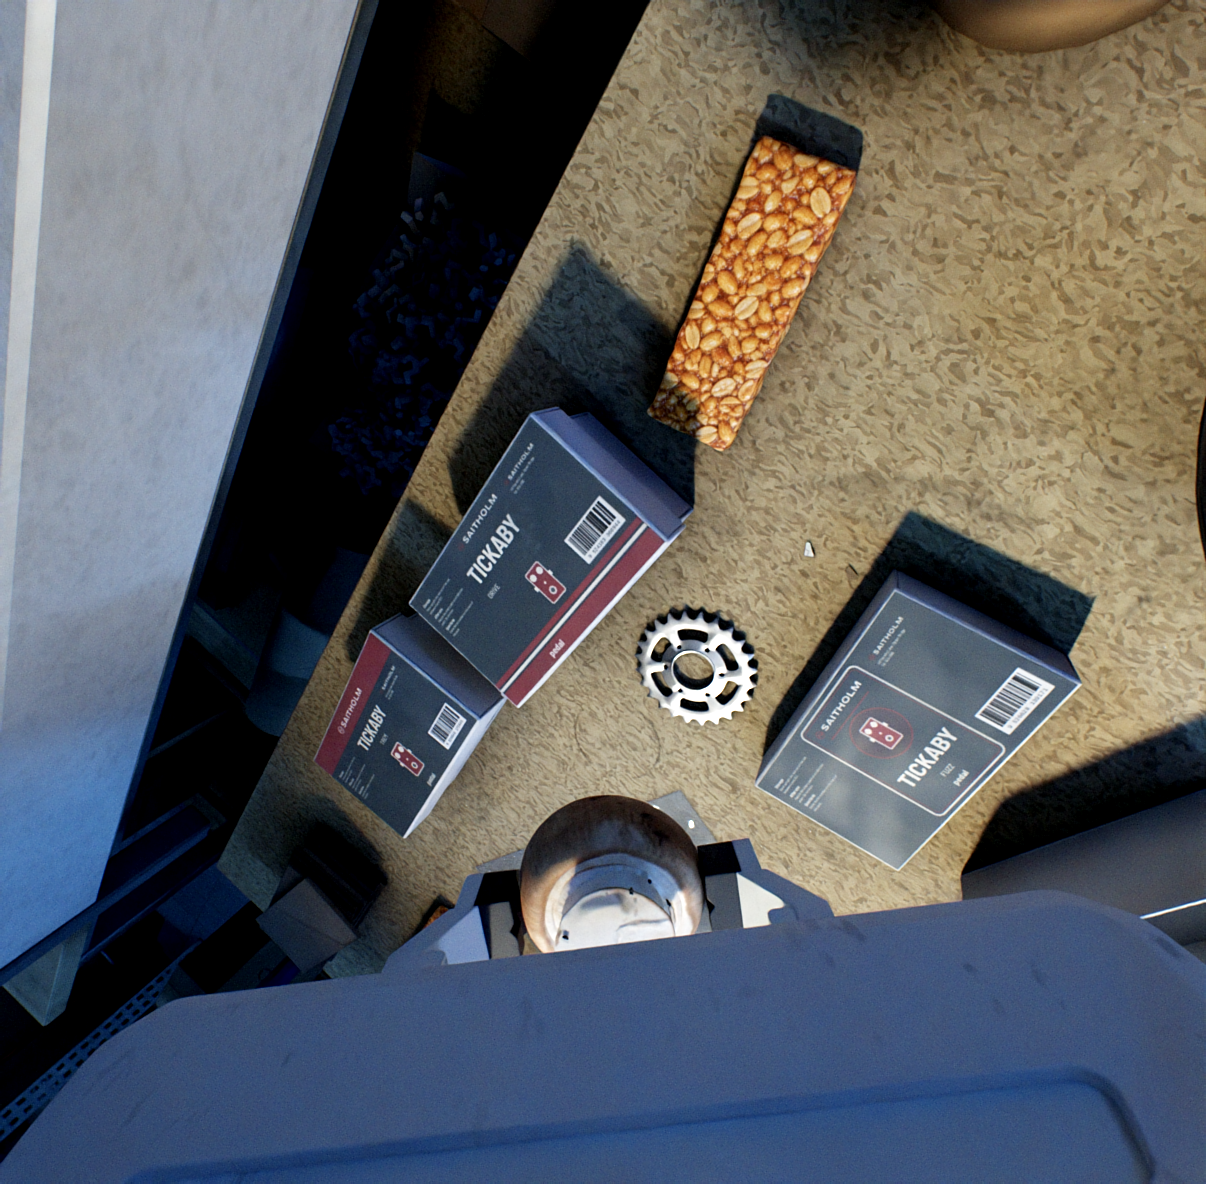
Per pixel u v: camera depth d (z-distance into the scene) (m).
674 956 0.123
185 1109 0.107
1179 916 0.315
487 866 0.515
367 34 0.307
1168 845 0.281
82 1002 2.845
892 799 0.323
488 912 0.165
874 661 0.301
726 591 0.347
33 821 0.439
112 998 2.756
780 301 0.274
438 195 0.778
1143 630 0.278
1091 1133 0.084
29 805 0.421
